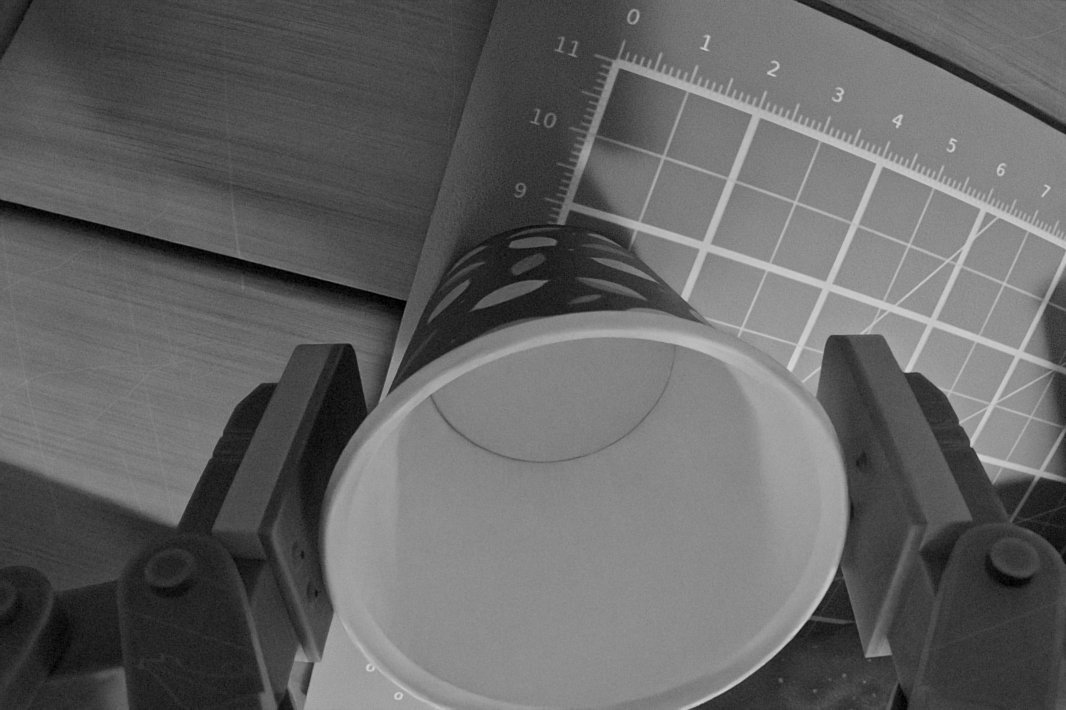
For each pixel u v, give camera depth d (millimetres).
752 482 118
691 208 144
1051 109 143
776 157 141
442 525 129
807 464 98
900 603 83
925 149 141
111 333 150
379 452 111
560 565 133
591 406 150
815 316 154
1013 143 141
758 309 153
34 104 129
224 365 154
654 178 141
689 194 142
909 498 79
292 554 86
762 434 113
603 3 127
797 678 161
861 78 135
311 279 154
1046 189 146
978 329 158
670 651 114
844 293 153
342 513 92
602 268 111
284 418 96
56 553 171
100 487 164
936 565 77
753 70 134
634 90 134
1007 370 163
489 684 110
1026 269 153
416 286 146
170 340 151
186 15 126
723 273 149
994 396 166
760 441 114
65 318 147
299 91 134
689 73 133
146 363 153
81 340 150
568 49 130
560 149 138
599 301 95
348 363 110
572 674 115
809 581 102
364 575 101
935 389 100
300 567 88
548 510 144
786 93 136
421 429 139
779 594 106
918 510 78
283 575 84
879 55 133
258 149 137
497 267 118
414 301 147
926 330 158
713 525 124
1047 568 69
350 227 145
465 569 126
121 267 144
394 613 106
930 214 147
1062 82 140
